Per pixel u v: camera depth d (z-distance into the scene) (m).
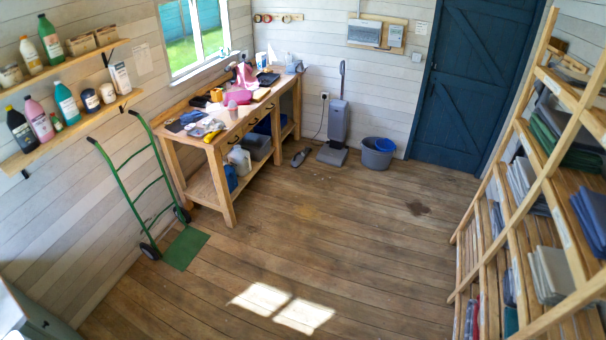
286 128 3.133
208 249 2.138
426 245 2.121
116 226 1.771
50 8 0.994
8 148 0.982
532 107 1.824
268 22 2.632
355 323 1.648
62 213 1.340
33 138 1.017
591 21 1.079
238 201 2.575
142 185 1.955
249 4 2.625
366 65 2.590
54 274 1.313
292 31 2.674
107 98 1.373
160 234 2.241
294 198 2.602
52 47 0.988
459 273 1.681
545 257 0.890
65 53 1.153
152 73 1.787
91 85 1.364
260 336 1.589
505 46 1.950
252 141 2.823
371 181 2.774
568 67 1.308
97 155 1.522
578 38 1.215
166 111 1.999
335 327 1.633
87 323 1.534
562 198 0.817
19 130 0.941
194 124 1.929
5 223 1.009
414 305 1.716
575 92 0.829
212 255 2.093
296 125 3.252
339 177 2.831
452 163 2.852
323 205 2.525
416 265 1.978
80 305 1.512
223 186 2.019
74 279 1.459
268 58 2.973
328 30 2.526
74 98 1.281
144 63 1.692
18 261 1.087
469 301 1.476
